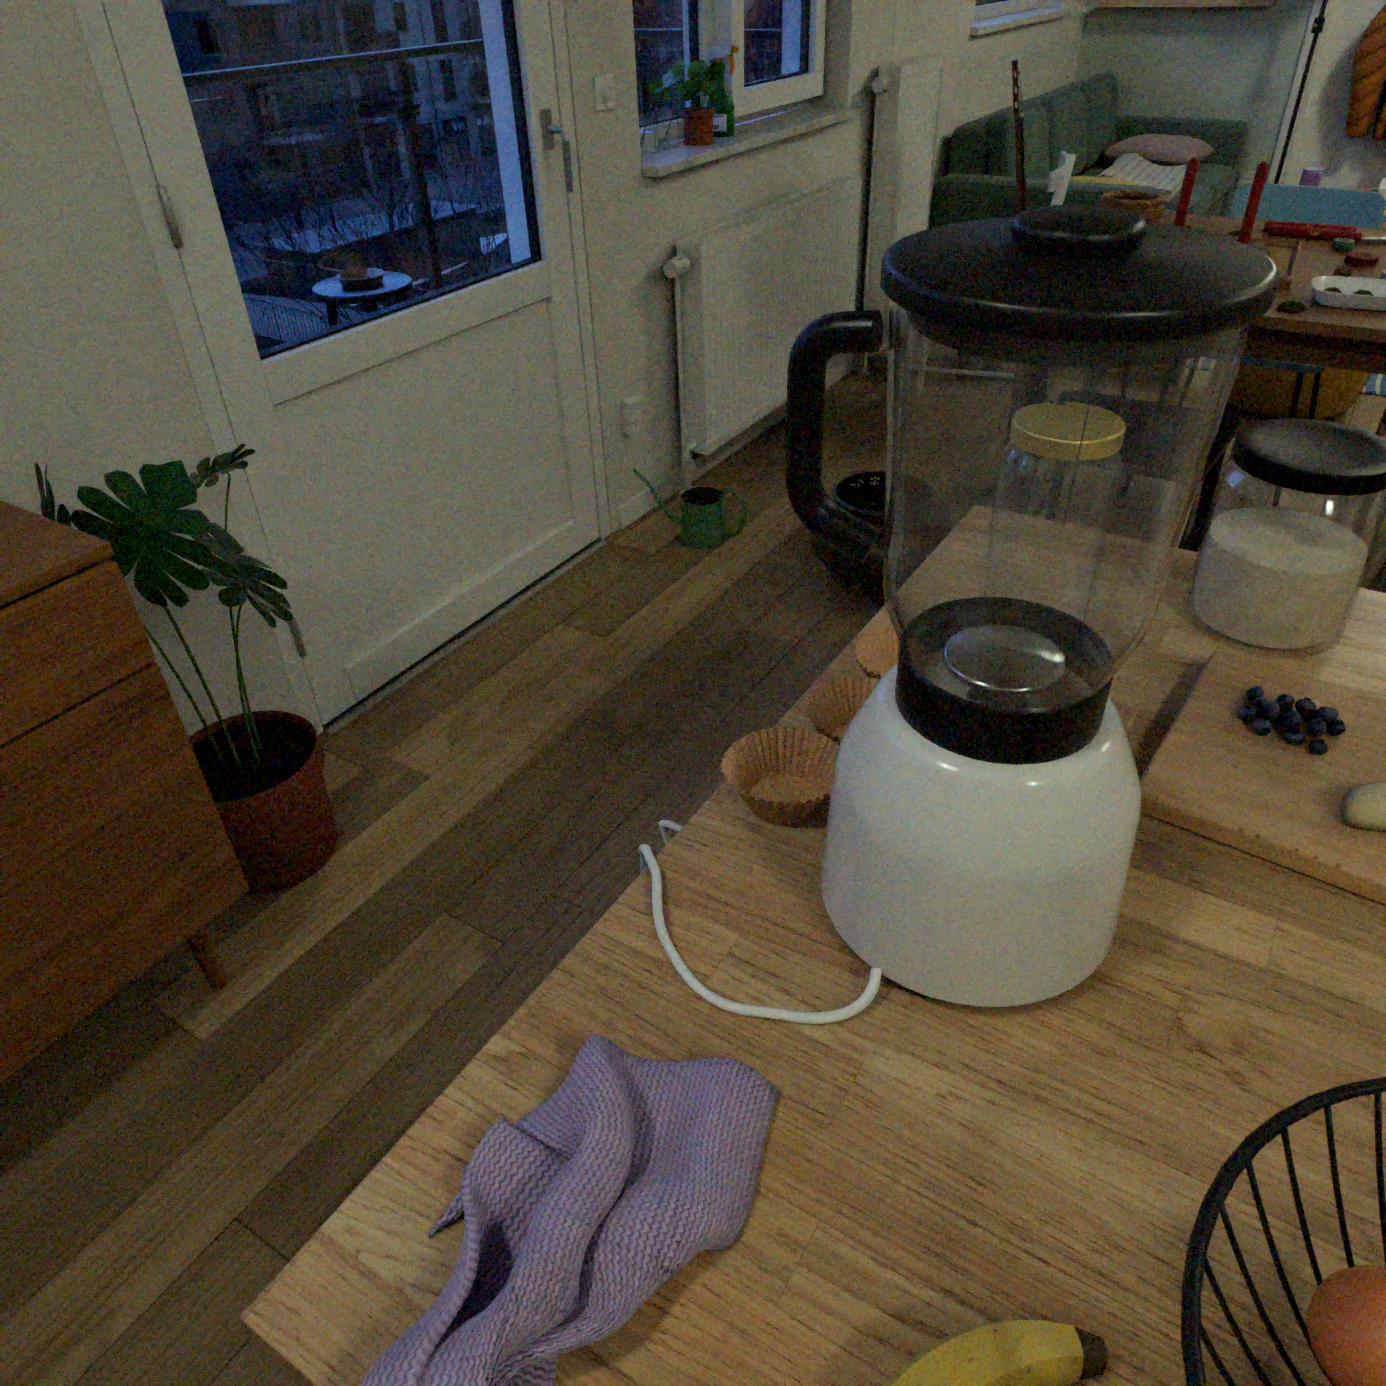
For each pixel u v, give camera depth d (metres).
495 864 1.910
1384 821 0.620
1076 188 3.862
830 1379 0.414
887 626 0.867
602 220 2.544
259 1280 1.320
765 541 2.911
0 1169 1.453
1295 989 0.559
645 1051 0.540
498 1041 0.548
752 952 0.591
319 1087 1.543
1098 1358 0.405
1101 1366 0.406
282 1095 1.534
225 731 1.734
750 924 0.608
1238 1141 0.490
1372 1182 0.472
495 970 1.711
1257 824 0.637
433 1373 0.384
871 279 3.852
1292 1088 0.511
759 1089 0.508
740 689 2.336
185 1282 1.320
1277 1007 0.550
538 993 0.572
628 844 1.942
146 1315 1.289
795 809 0.658
